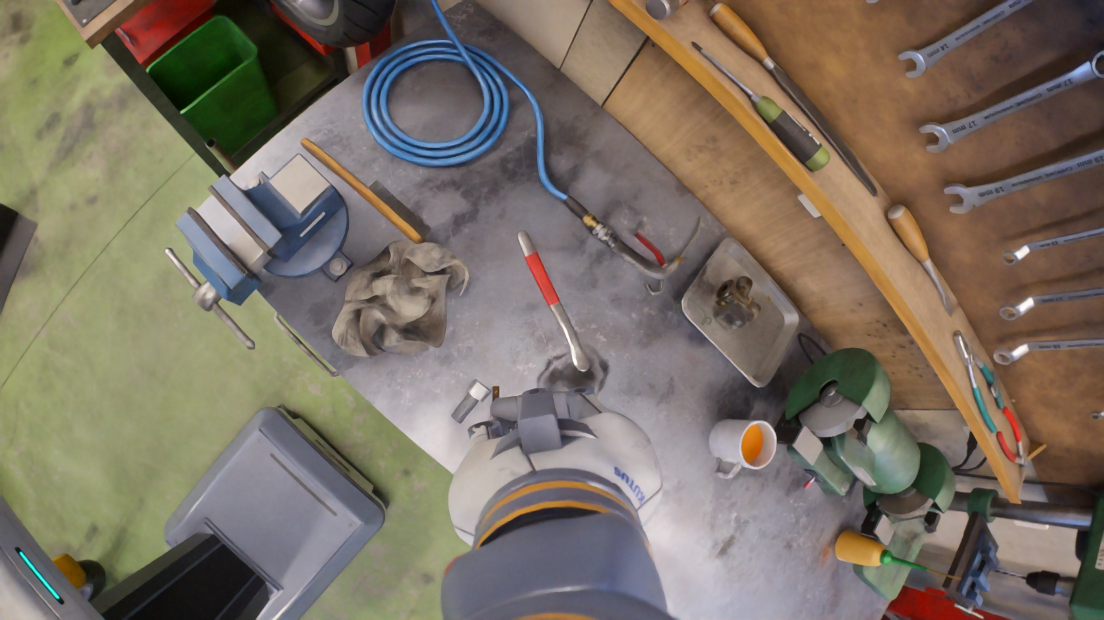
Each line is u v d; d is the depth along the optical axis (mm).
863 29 380
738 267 823
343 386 1365
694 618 698
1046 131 302
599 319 730
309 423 1315
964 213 443
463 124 715
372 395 616
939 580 1343
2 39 1033
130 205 1210
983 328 529
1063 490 570
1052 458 554
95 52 1197
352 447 1343
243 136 1243
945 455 829
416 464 1393
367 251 643
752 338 809
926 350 503
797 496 794
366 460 1349
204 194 1303
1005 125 334
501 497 141
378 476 1352
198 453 1187
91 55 1190
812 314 845
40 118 1099
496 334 680
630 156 795
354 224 643
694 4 465
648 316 756
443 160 684
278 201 527
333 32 654
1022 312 419
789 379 825
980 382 533
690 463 738
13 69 1055
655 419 732
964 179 414
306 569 1019
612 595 76
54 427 1019
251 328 1301
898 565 817
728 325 766
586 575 89
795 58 465
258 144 1344
